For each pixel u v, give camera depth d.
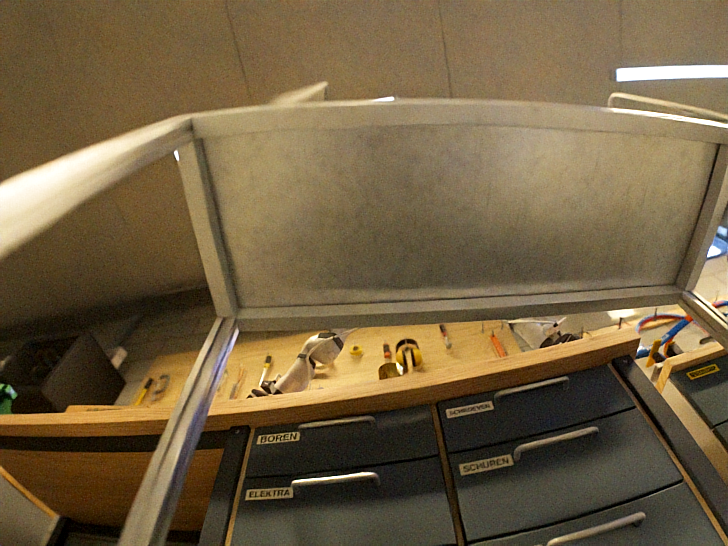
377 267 0.731
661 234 0.719
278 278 0.734
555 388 0.779
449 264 0.734
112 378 1.943
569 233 0.710
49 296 2.805
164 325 2.572
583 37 2.022
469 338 1.870
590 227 0.705
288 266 0.721
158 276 2.754
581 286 0.776
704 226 0.683
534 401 0.763
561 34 2.018
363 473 0.660
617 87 2.176
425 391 0.812
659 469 0.553
